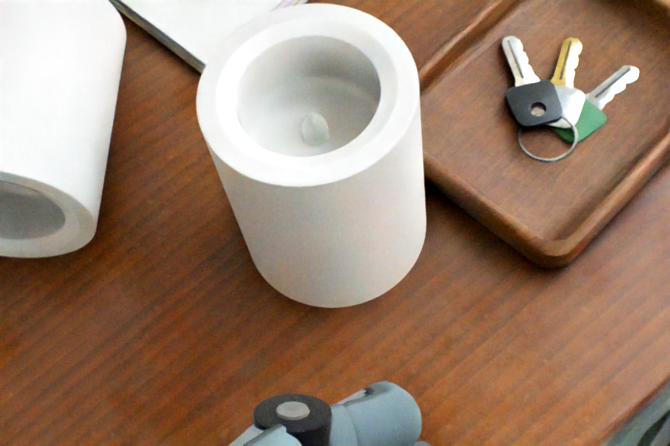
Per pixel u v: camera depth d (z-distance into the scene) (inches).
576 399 14.94
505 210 16.43
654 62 17.55
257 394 15.53
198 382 15.74
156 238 17.12
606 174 16.55
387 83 13.34
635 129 16.92
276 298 16.31
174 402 15.62
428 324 15.80
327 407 6.51
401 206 14.26
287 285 15.76
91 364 16.09
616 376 15.05
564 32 18.09
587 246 16.16
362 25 13.81
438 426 14.97
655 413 22.79
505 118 17.31
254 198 13.32
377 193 13.36
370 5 19.15
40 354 16.28
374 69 13.62
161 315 16.39
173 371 15.88
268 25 13.99
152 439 15.36
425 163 16.39
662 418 26.51
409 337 15.72
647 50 17.69
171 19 19.01
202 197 17.43
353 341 15.79
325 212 13.26
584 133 16.89
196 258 16.84
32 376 16.10
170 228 17.19
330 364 15.65
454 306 15.90
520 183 16.65
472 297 15.94
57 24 16.06
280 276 15.57
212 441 15.24
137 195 17.60
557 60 17.80
